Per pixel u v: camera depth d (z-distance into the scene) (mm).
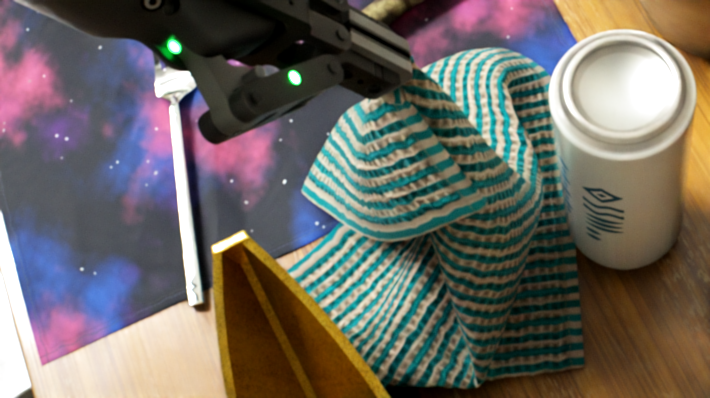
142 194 654
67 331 613
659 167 513
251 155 667
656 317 627
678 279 638
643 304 631
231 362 521
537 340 614
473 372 594
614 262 613
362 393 527
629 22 714
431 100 484
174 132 662
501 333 590
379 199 524
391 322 598
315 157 667
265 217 649
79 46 701
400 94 473
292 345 558
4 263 632
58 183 656
